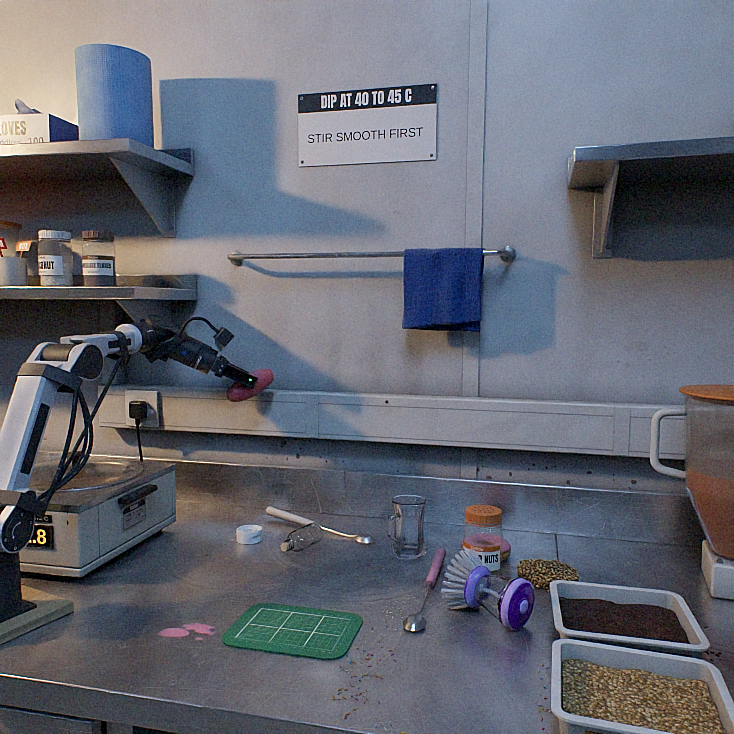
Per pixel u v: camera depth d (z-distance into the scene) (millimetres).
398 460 1449
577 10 1280
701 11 1229
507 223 1347
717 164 1095
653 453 1136
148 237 1552
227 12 1455
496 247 1356
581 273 1320
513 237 1346
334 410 1428
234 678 834
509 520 1382
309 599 1054
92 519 1130
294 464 1512
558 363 1346
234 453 1548
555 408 1311
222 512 1493
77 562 1106
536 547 1286
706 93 1238
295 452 1509
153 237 1549
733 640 941
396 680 830
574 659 839
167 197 1524
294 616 991
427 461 1433
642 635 908
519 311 1356
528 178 1329
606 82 1278
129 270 1573
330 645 908
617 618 951
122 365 1249
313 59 1416
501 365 1375
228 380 1535
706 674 795
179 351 1337
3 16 1593
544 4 1294
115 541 1194
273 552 1253
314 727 745
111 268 1413
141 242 1558
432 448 1428
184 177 1516
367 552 1254
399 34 1367
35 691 837
